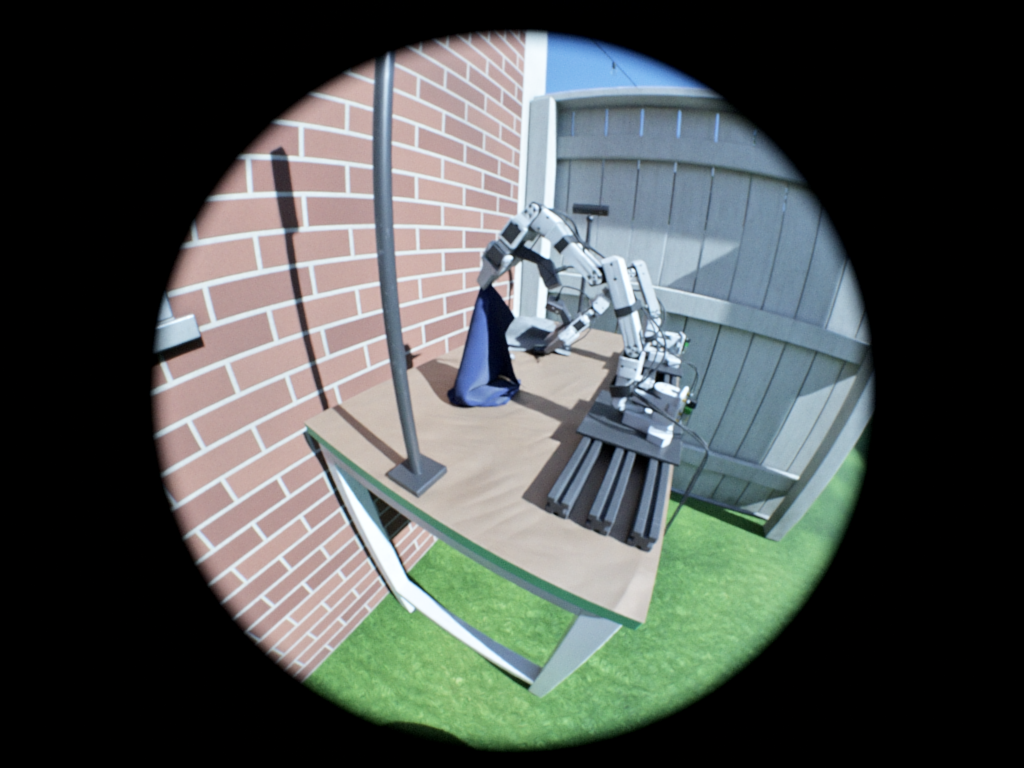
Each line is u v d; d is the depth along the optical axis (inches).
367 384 26.54
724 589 36.22
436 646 30.55
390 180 8.20
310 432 18.37
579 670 28.25
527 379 25.88
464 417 20.11
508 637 32.41
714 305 38.08
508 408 21.41
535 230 15.06
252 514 17.76
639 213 39.12
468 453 16.76
